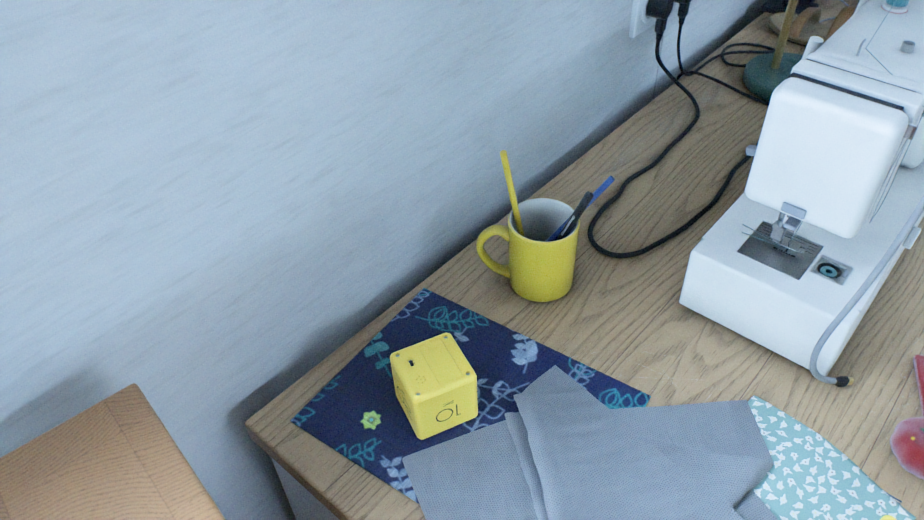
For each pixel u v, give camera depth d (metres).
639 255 0.884
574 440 0.682
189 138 0.577
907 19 0.709
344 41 0.658
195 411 0.717
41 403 0.576
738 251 0.754
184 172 0.587
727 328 0.792
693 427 0.696
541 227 0.845
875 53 0.658
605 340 0.785
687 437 0.688
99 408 0.517
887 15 0.717
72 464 0.483
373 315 0.885
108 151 0.528
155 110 0.543
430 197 0.869
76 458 0.487
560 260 0.784
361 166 0.750
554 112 1.010
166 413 0.688
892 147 0.572
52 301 0.545
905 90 0.600
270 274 0.715
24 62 0.457
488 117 0.890
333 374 0.762
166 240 0.602
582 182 0.998
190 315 0.658
